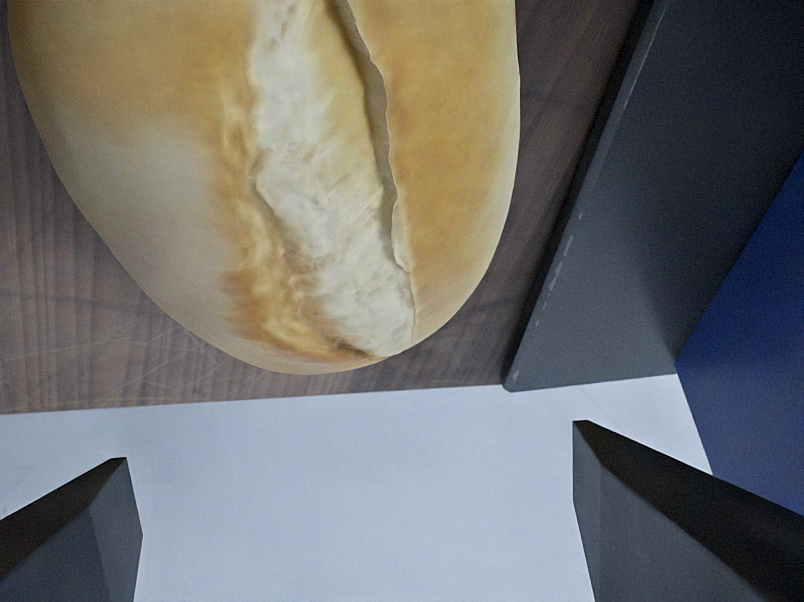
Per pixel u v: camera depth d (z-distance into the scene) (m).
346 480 0.621
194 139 0.166
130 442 0.607
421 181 0.185
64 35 0.162
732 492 0.095
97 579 0.108
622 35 0.247
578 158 0.279
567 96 0.260
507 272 0.316
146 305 0.297
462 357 0.350
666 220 0.294
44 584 0.097
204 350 0.320
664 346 0.351
